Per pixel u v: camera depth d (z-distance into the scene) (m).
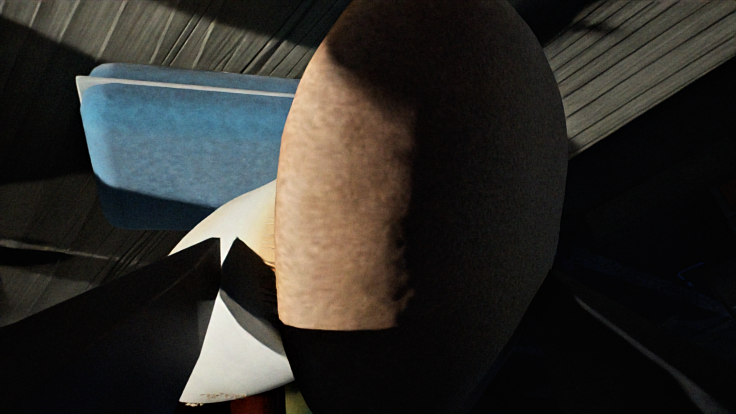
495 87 0.077
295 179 0.062
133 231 0.251
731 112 1.698
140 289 0.072
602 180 1.927
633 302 3.032
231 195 0.193
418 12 0.068
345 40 0.064
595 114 0.226
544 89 0.096
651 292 2.939
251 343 0.101
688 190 1.879
